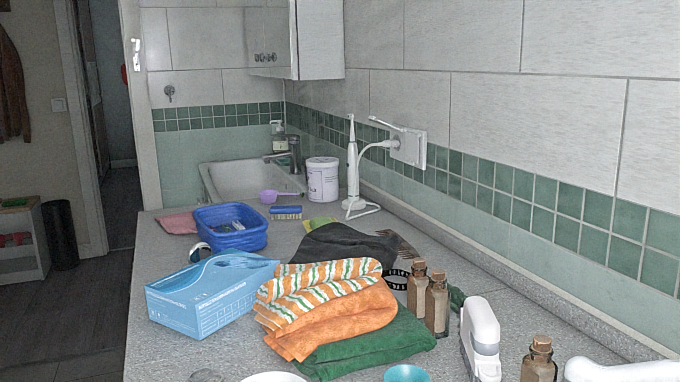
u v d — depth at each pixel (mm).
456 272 902
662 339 592
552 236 753
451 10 936
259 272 788
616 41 608
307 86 1883
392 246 981
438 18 982
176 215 1265
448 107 986
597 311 681
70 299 2809
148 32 1985
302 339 632
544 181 756
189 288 737
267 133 2247
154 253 1030
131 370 636
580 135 680
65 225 3155
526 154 788
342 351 611
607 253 658
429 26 1017
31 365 2181
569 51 680
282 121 2258
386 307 673
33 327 2509
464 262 944
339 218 1224
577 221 702
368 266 691
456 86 951
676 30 534
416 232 1112
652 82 569
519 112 792
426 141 1079
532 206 788
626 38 594
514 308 767
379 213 1254
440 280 677
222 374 625
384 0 1195
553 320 728
